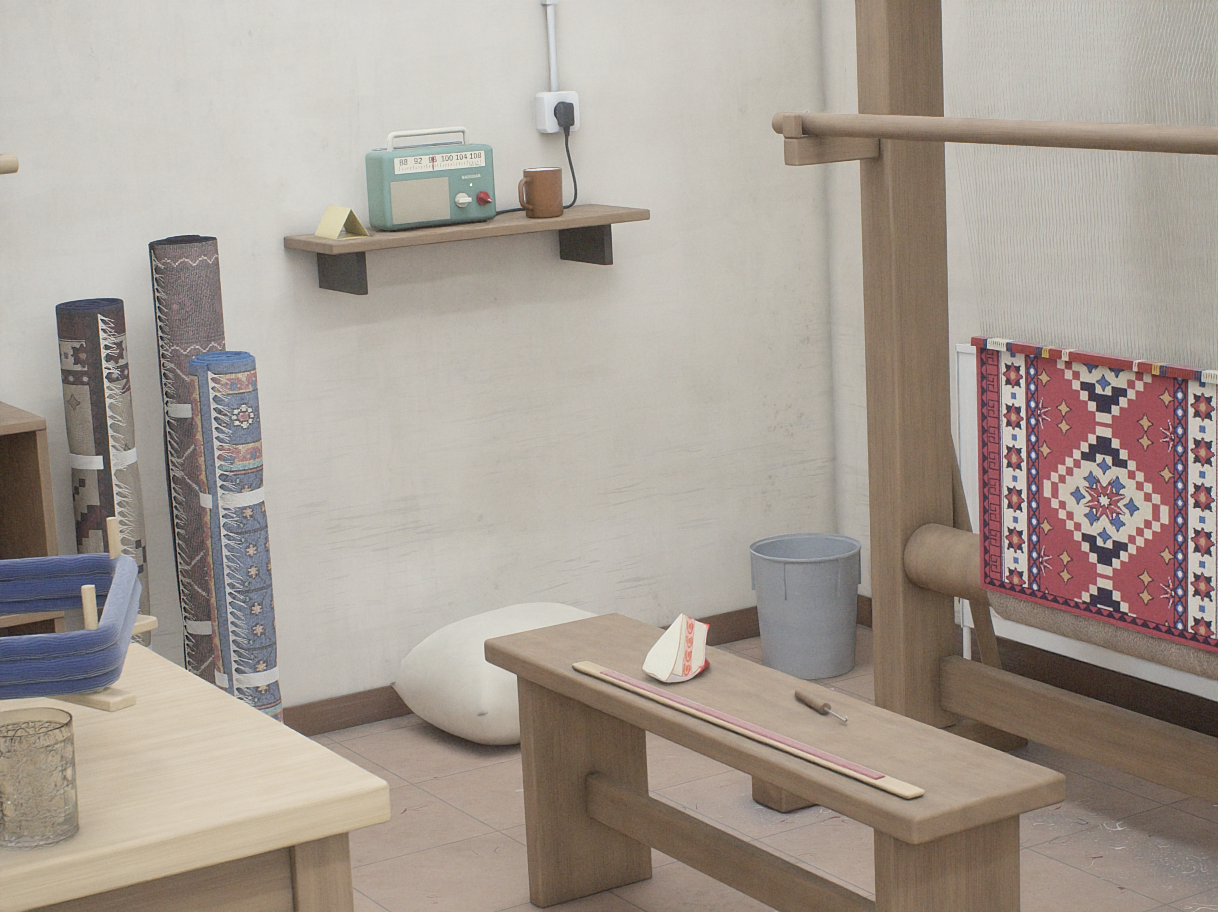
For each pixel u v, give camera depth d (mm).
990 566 4102
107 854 2020
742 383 5335
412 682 4812
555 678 3701
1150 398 3715
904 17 4181
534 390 5048
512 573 5083
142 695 2462
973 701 4364
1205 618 3682
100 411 4337
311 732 4869
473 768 4621
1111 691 4813
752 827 4227
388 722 4939
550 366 5061
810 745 3273
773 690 3533
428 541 4962
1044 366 3912
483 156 4733
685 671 3593
